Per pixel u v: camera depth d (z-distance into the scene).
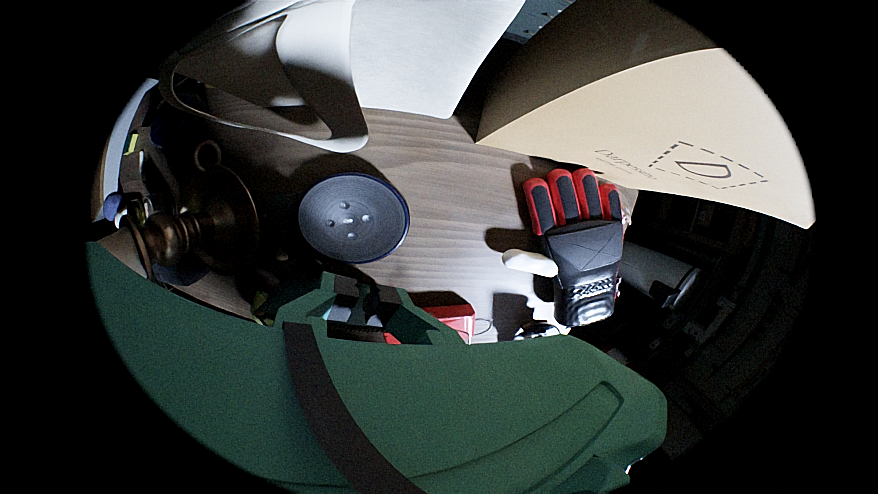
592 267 0.234
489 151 0.222
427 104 0.165
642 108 0.052
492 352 0.053
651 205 1.237
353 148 0.147
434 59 0.082
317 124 0.177
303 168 0.195
